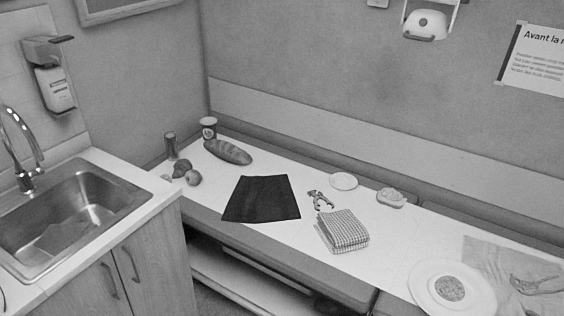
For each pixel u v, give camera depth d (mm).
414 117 1547
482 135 1438
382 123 1636
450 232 1485
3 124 1240
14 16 1166
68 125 1445
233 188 1671
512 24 1215
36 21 1227
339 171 1800
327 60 1628
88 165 1440
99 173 1401
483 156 1469
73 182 1397
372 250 1397
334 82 1662
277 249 1389
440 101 1460
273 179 1727
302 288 1715
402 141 1615
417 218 1546
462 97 1409
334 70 1634
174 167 1732
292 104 1826
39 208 1308
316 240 1430
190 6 1802
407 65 1459
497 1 1206
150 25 1638
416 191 1712
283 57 1737
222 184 1692
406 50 1434
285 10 1617
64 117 1421
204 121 1978
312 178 1748
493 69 1309
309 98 1772
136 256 1290
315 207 1565
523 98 1303
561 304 1222
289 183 1706
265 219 1511
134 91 1678
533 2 1158
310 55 1659
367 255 1377
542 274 1323
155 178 1391
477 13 1252
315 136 1847
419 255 1383
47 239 1319
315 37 1605
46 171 1405
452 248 1415
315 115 1786
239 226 1480
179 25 1781
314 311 1697
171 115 1929
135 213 1235
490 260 1370
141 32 1609
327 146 1838
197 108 2089
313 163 1848
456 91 1410
